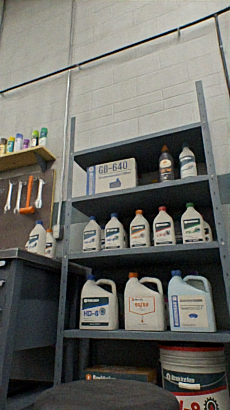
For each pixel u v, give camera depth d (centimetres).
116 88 237.0
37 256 142.0
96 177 172.4
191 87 208.0
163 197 157.8
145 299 133.5
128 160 168.1
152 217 184.1
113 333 129.2
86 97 247.2
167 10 245.5
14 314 125.4
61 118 250.5
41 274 152.1
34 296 144.4
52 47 291.8
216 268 158.9
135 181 161.8
